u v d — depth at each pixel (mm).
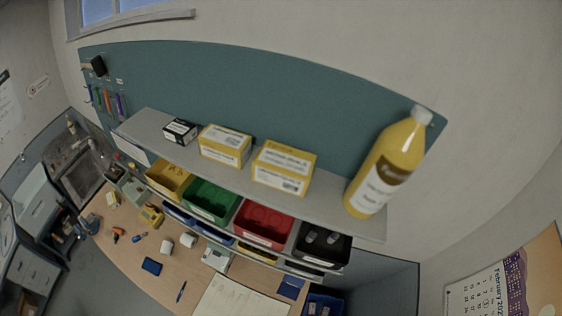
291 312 737
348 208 378
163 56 385
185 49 357
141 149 774
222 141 392
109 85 544
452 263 503
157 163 598
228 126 476
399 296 721
